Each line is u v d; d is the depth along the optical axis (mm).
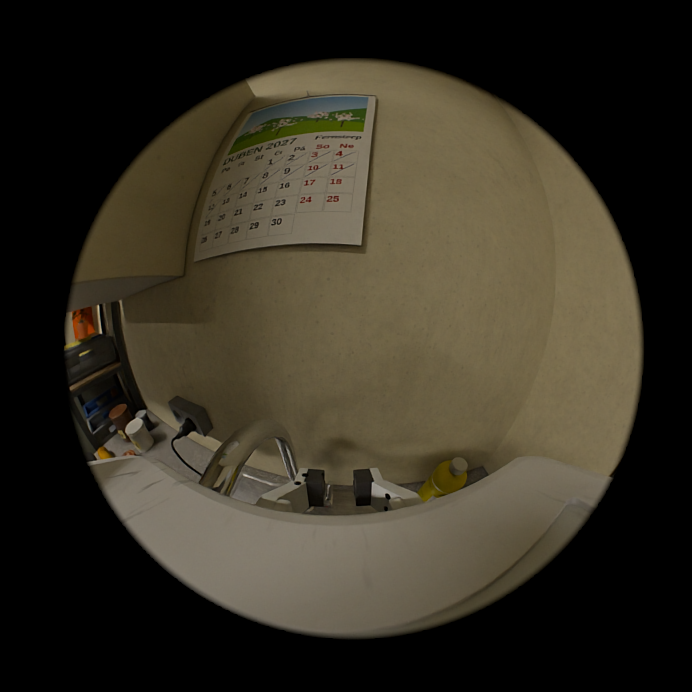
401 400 253
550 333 209
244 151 103
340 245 184
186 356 232
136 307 186
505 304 201
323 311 211
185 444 293
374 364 233
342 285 201
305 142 112
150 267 98
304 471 71
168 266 135
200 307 203
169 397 274
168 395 272
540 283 181
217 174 113
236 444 83
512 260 175
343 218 165
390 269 194
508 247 168
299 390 247
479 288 196
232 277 191
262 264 189
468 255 182
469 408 265
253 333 219
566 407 138
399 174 144
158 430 268
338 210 161
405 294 203
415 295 204
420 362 233
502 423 290
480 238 170
